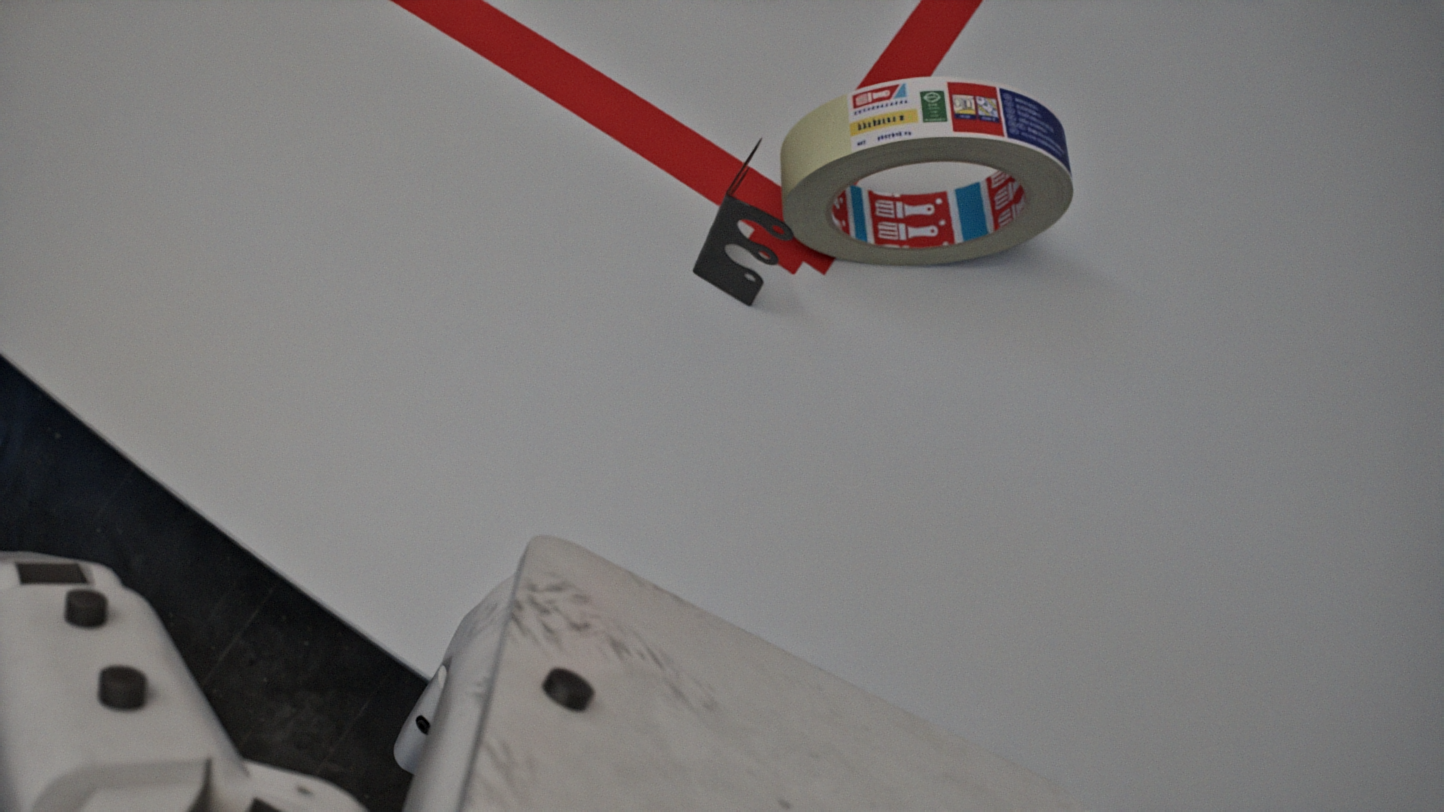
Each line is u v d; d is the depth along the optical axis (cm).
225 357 47.1
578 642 11.6
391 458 47.2
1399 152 62.1
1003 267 54.6
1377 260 59.3
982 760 14.6
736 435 50.0
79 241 47.2
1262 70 61.5
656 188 52.6
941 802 12.5
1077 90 58.4
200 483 45.5
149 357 46.5
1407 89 63.8
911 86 43.4
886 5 57.7
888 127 43.2
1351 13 64.6
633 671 11.6
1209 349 55.5
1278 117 60.7
